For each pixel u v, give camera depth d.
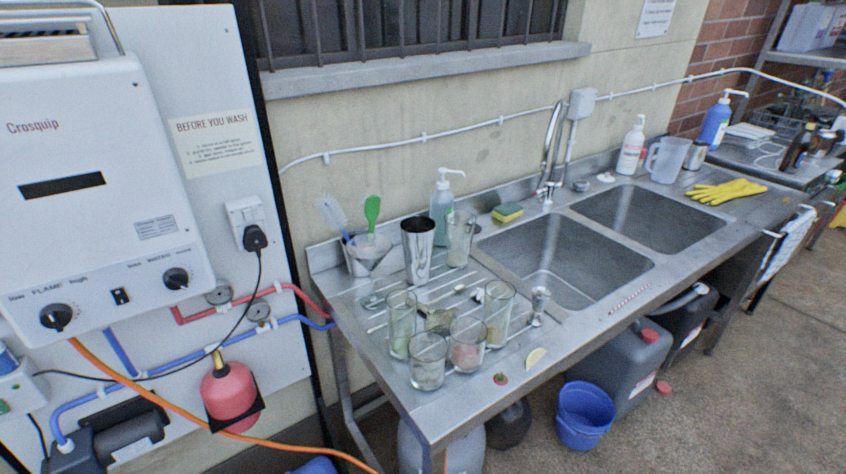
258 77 0.825
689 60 1.813
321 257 1.132
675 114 1.961
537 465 1.592
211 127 0.800
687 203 1.511
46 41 0.547
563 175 1.492
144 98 0.610
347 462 1.599
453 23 1.178
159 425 0.965
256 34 0.915
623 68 1.569
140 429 0.930
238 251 0.950
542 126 1.458
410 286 1.110
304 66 0.981
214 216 0.882
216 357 0.990
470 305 1.047
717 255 1.228
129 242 0.688
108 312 0.718
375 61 1.048
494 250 1.367
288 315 1.116
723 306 2.144
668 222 1.579
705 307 1.804
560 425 1.648
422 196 1.288
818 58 1.873
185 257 0.750
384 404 1.565
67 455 0.865
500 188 1.427
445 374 0.862
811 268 2.678
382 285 1.113
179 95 0.747
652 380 1.741
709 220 1.457
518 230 1.396
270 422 1.365
